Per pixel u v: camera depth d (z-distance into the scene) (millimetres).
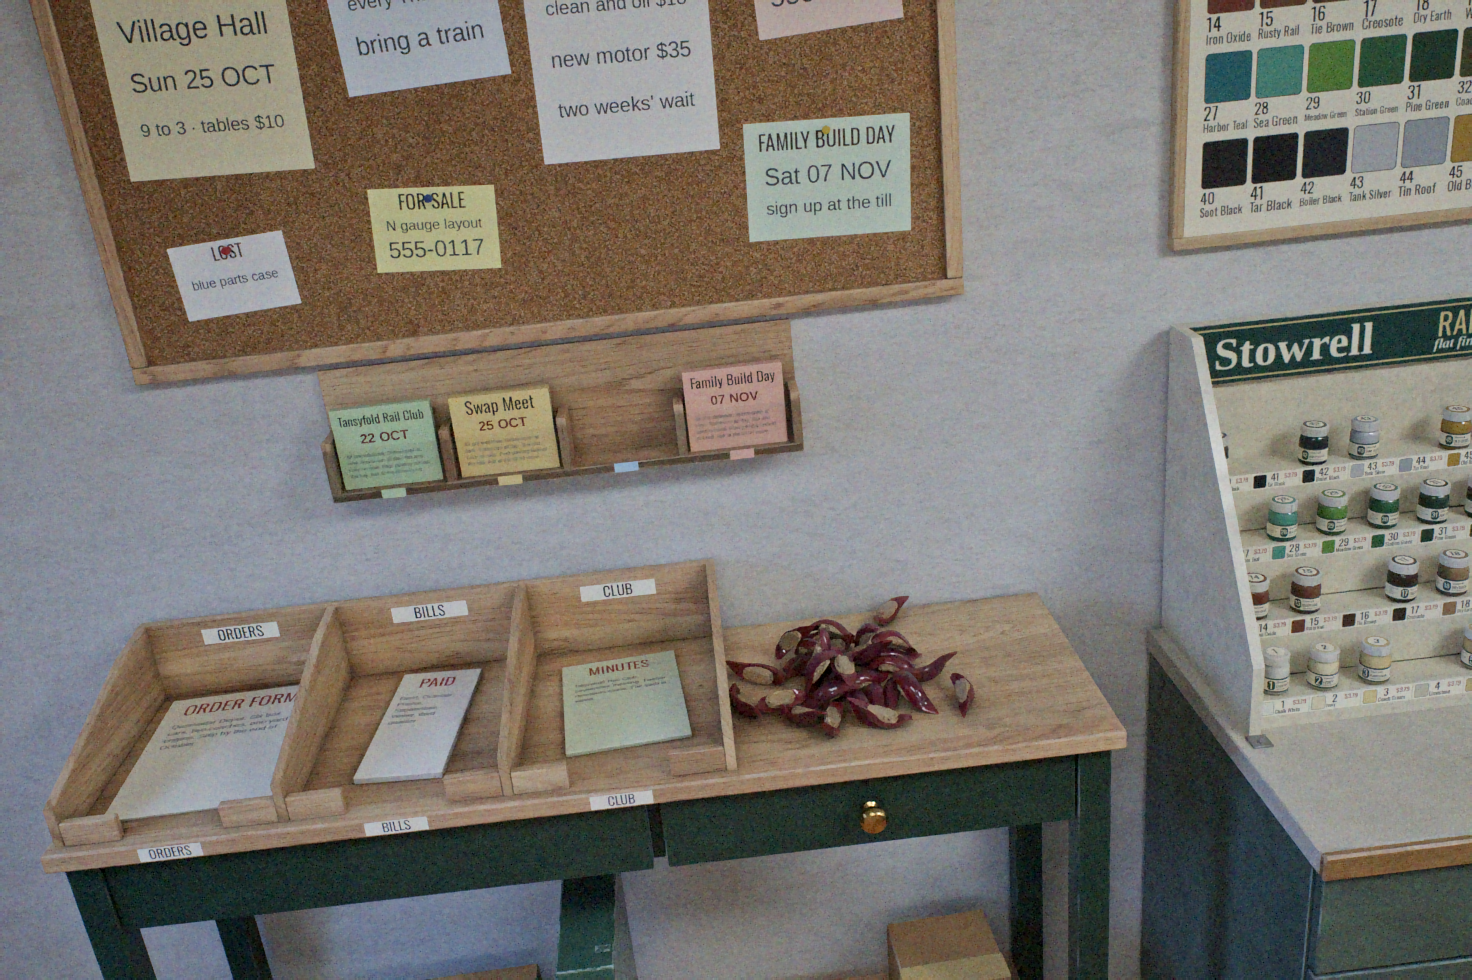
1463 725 1508
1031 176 1569
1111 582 1780
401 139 1499
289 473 1652
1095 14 1505
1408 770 1439
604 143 1513
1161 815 1833
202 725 1633
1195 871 1718
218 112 1474
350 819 1414
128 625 1716
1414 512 1651
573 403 1632
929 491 1714
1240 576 1514
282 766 1426
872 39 1489
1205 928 1704
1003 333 1640
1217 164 1565
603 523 1703
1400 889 1352
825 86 1505
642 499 1694
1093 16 1505
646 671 1647
